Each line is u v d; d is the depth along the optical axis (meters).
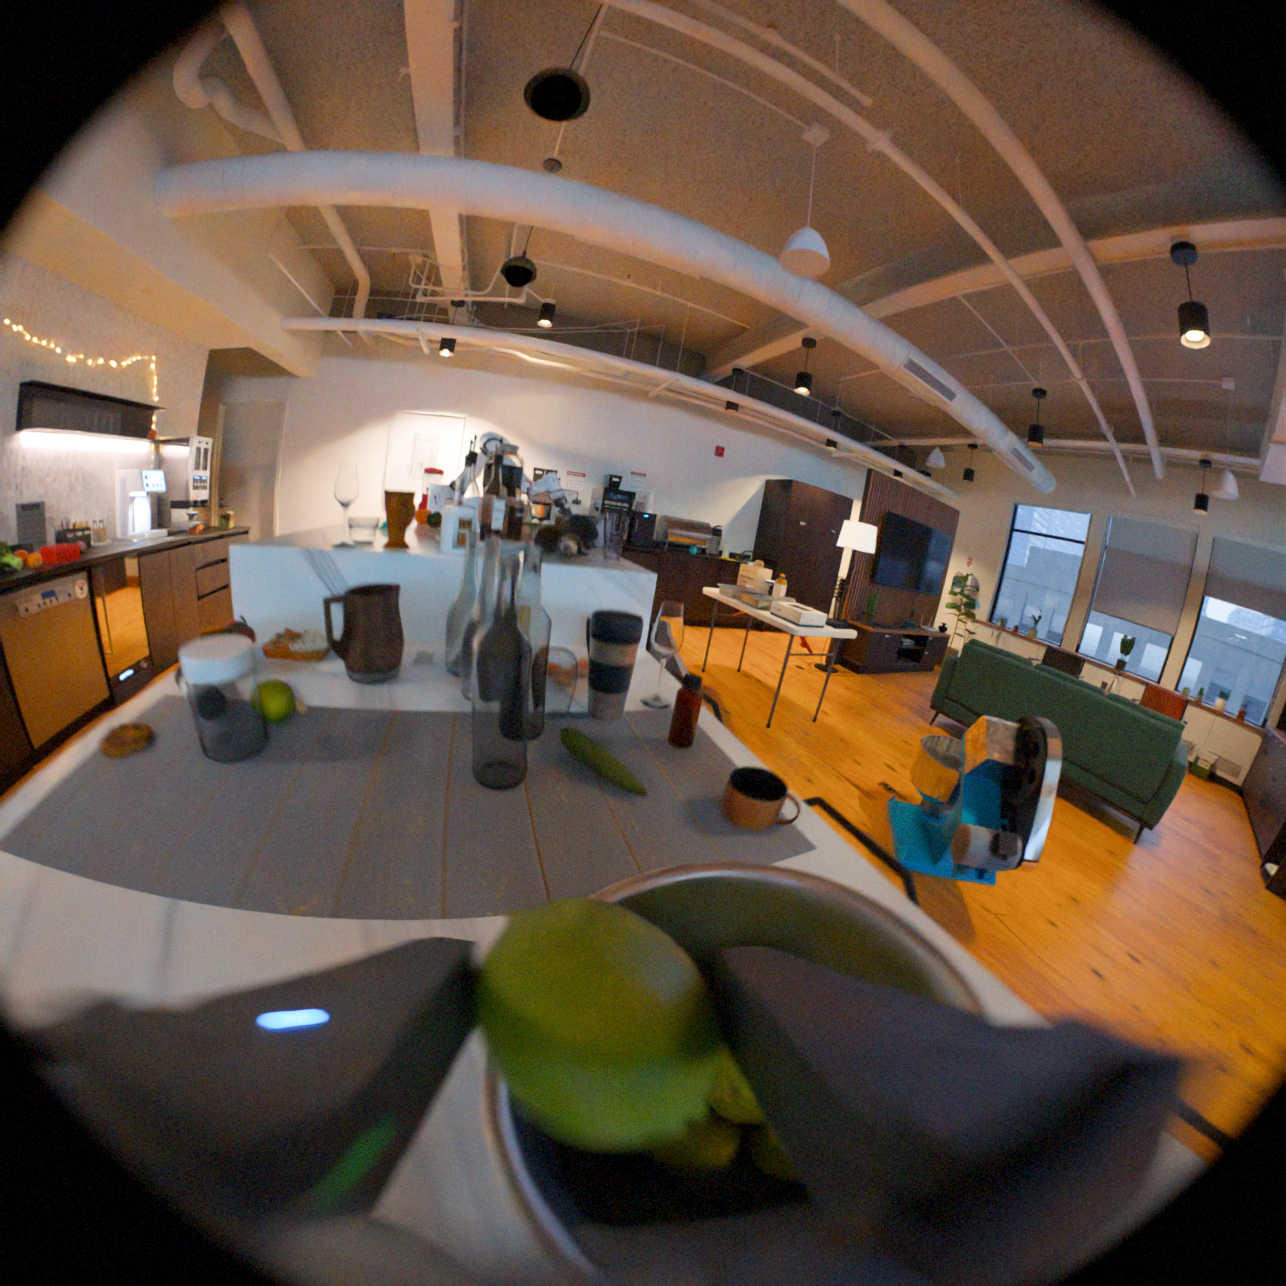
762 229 2.079
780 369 4.640
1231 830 1.302
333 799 0.386
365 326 2.481
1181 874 1.086
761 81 0.888
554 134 1.324
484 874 0.356
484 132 1.255
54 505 0.824
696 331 4.007
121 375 1.076
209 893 0.206
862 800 1.971
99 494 1.172
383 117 0.961
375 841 0.352
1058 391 2.725
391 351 3.348
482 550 1.090
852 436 5.858
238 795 0.327
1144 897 1.030
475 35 0.597
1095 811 1.822
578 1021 0.058
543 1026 0.057
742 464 5.321
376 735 0.533
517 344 3.055
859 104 0.884
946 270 1.666
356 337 3.133
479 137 1.288
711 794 0.564
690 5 0.520
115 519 1.360
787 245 1.306
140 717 0.349
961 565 5.821
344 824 0.358
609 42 0.723
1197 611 2.529
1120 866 1.283
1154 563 3.063
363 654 0.645
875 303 2.241
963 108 0.549
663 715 0.790
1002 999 0.232
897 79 0.677
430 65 0.601
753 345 3.735
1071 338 1.916
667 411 4.728
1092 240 0.856
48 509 0.785
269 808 0.332
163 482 1.568
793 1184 0.109
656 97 1.063
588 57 0.794
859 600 4.365
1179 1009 0.445
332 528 1.201
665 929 0.260
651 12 0.442
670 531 4.751
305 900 0.253
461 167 1.119
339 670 0.694
